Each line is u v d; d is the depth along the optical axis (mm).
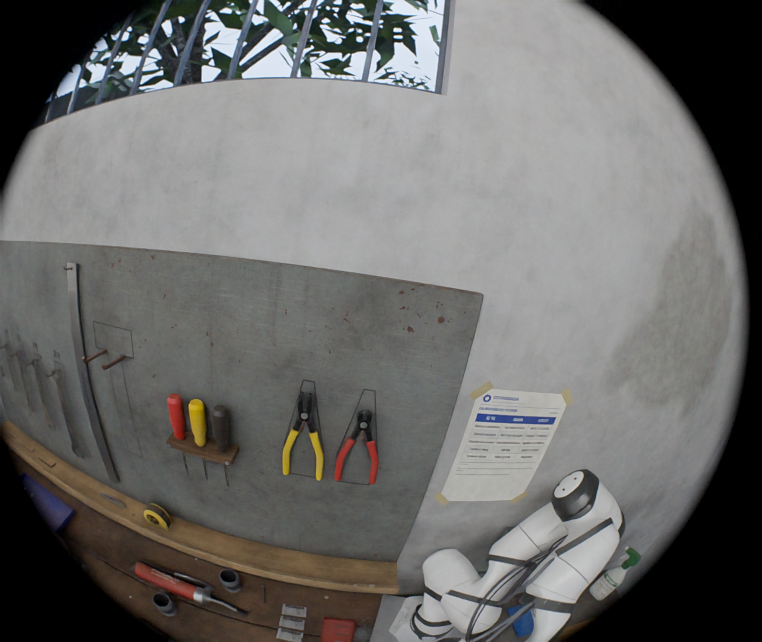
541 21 390
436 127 475
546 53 415
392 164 495
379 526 668
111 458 661
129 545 723
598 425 621
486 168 490
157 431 617
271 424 594
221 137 484
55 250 509
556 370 583
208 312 538
